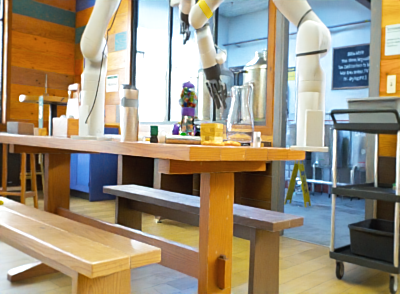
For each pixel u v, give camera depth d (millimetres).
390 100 2852
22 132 2772
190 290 2727
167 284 2820
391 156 3613
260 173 4592
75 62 7492
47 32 7129
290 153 1928
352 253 3159
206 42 1747
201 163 1761
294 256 3668
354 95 8251
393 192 3119
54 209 2936
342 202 7348
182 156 1476
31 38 6931
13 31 6716
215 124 1807
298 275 3141
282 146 4432
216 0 1686
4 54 6686
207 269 1816
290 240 4270
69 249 1472
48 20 7136
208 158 1522
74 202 6043
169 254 2092
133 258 1448
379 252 3008
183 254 2020
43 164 7141
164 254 2119
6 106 6661
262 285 2331
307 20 1479
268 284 2371
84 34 1648
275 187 4443
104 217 5034
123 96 1784
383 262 2964
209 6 1693
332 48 8560
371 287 2945
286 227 2237
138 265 1465
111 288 1551
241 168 1961
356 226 3113
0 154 5381
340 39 8470
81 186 6324
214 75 1789
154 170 5889
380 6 3685
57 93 7291
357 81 8190
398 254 2954
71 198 6407
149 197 2913
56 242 1559
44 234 1674
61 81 7339
